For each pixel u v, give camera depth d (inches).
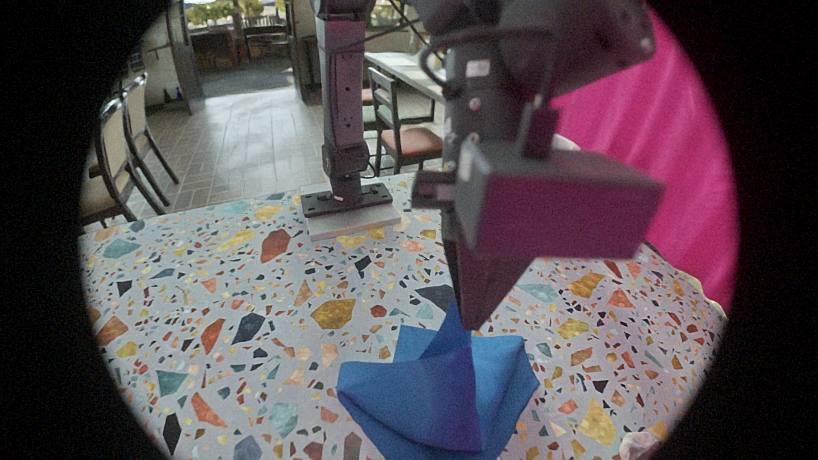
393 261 20.36
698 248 19.39
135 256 19.06
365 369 13.69
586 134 27.32
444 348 11.30
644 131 21.77
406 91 185.18
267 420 12.19
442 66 8.66
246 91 176.06
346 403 12.75
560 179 3.41
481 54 6.60
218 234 21.47
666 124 20.12
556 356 15.40
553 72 3.48
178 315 15.85
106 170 48.02
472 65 6.69
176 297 16.79
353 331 16.06
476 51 6.65
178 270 18.46
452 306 9.72
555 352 15.59
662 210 21.95
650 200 3.54
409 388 12.21
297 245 21.07
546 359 15.26
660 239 22.64
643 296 18.88
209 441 11.11
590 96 25.65
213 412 12.12
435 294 18.34
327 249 20.93
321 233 21.28
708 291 18.62
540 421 12.77
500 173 3.39
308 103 157.35
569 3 4.19
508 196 3.51
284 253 20.37
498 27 3.68
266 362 14.31
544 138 3.91
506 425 12.38
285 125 130.72
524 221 3.68
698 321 17.14
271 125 130.36
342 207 23.17
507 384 13.63
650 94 20.91
